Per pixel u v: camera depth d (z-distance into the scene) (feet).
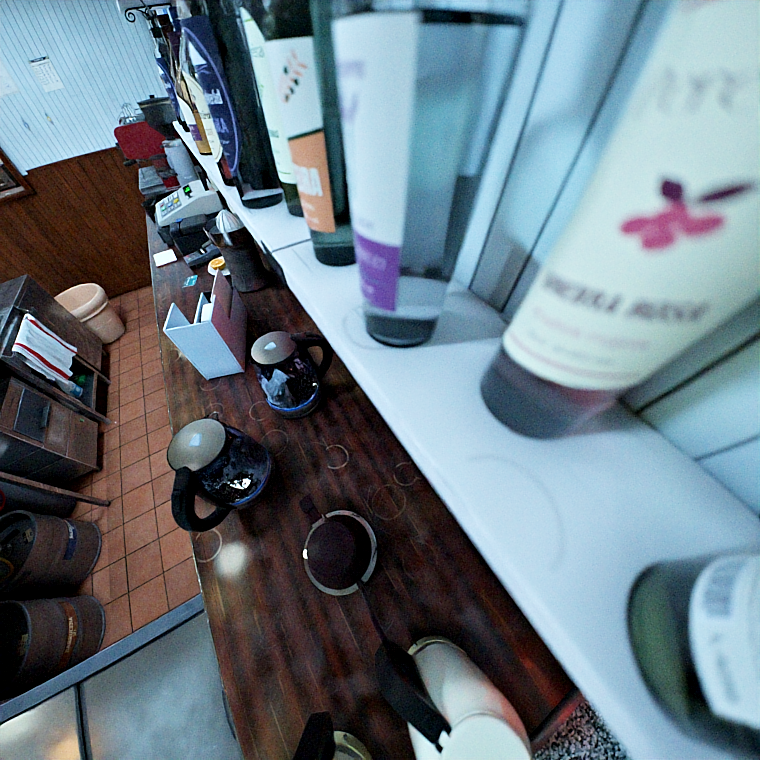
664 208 0.224
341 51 0.315
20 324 4.840
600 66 0.394
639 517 0.470
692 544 0.437
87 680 1.861
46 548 3.759
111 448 5.890
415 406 0.626
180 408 2.518
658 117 0.205
